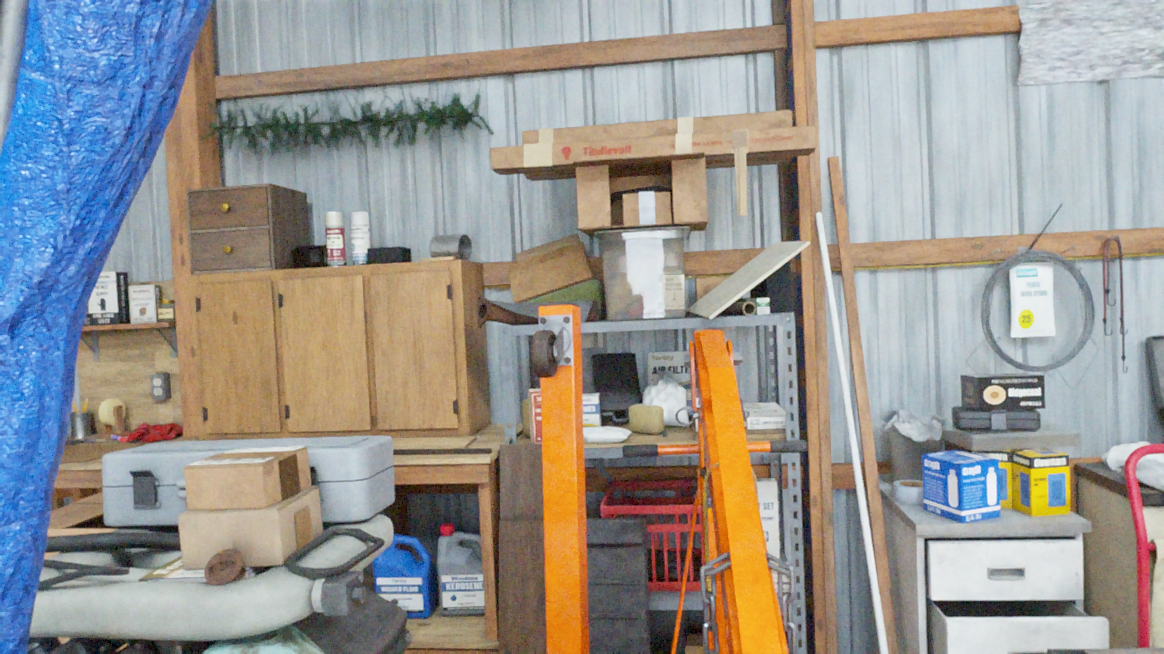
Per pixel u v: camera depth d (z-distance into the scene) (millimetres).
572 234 2890
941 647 2063
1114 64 2587
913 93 2716
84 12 604
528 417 2522
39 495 701
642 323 2333
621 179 2627
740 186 2274
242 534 1052
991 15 2637
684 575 1797
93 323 2986
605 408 2688
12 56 638
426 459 2309
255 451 1152
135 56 630
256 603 965
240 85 2997
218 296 2709
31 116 617
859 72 2737
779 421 2340
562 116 2882
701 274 2798
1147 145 2623
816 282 2611
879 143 2737
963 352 2730
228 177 3059
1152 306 2641
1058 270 2676
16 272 641
